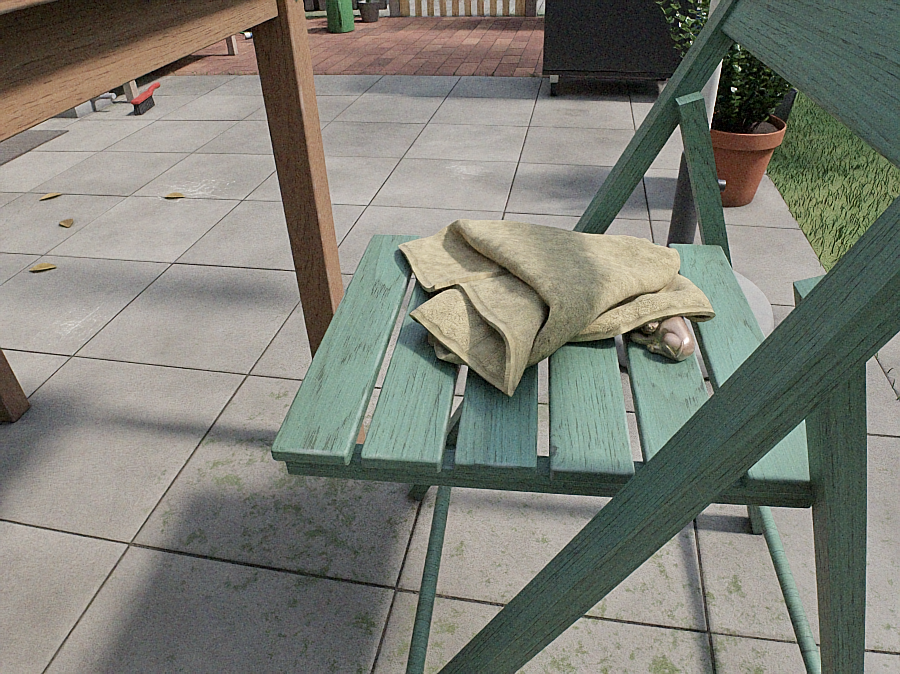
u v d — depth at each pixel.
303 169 0.762
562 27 2.577
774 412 0.292
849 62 0.343
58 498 0.980
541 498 0.959
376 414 0.452
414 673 0.625
